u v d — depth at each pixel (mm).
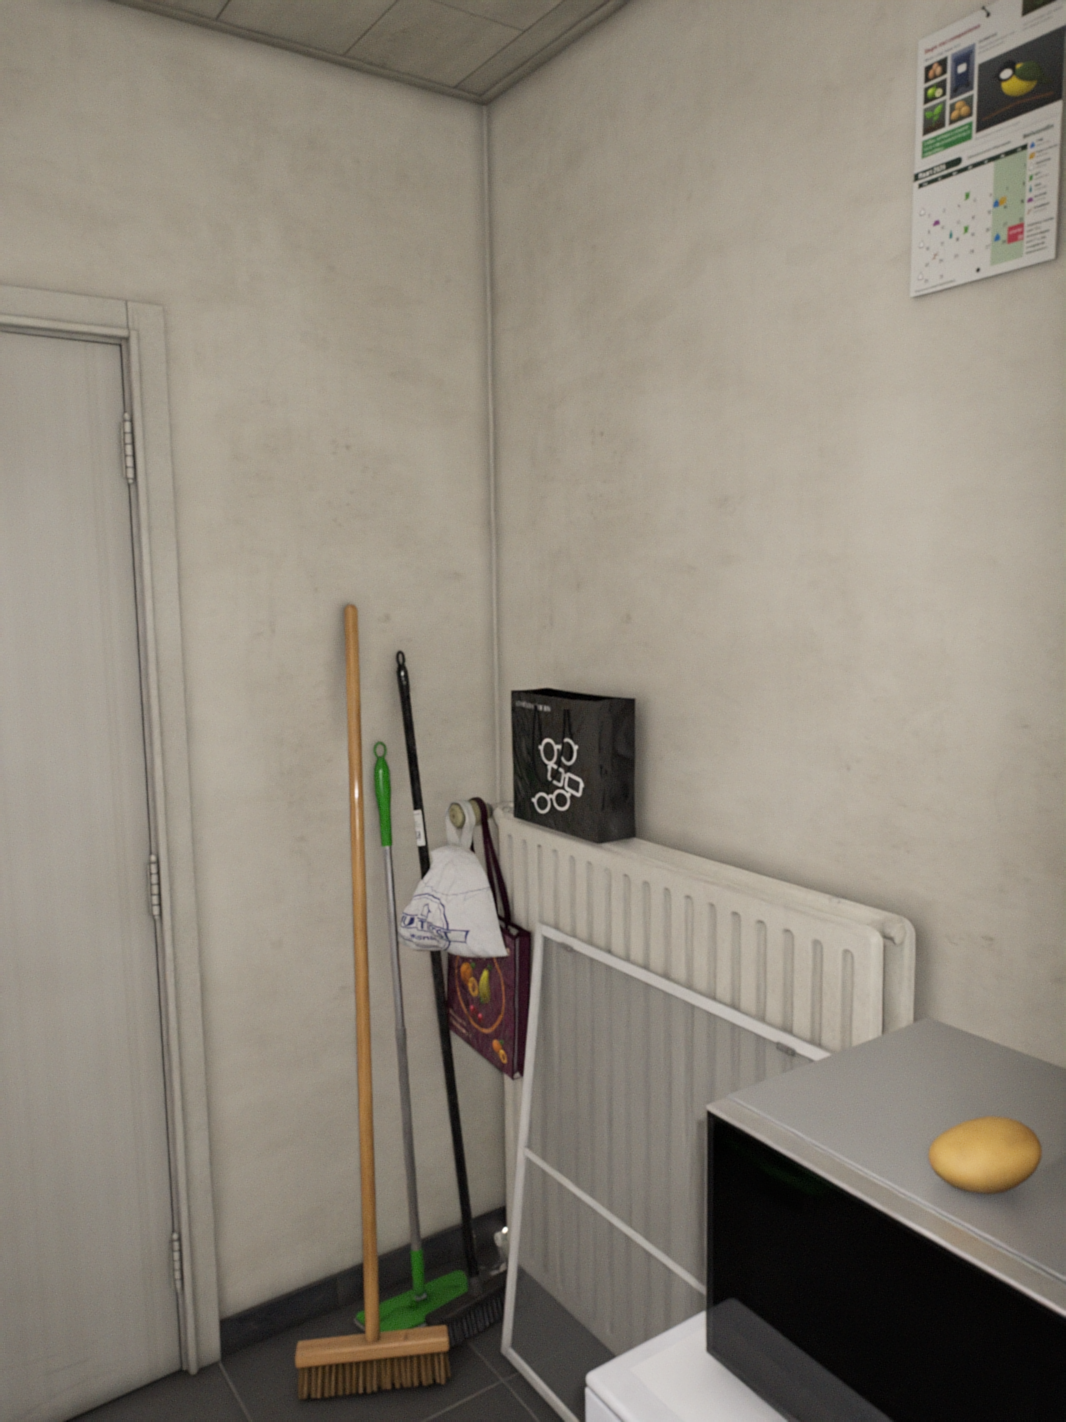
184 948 2066
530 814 2144
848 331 1553
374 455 2215
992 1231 766
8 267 1807
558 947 2094
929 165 1415
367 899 2298
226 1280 2193
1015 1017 1418
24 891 1900
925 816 1510
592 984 2001
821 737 1656
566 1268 2034
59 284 1853
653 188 1873
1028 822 1381
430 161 2228
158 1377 2128
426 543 2302
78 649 1920
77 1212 2004
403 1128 2301
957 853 1471
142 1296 2094
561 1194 2056
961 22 1364
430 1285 2386
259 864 2153
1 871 1875
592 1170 1980
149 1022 2055
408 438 2256
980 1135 812
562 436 2153
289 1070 2231
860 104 1506
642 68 1872
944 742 1475
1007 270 1335
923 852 1517
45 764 1903
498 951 2178
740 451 1750
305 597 2158
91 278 1881
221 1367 2165
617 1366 994
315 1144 2280
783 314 1652
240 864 2131
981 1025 1462
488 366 2349
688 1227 1765
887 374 1504
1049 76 1276
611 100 1947
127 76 1885
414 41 2020
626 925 1929
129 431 1925
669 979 1828
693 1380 974
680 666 1913
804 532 1651
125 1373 2086
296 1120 2250
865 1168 851
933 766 1492
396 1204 2408
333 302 2136
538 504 2242
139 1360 2101
